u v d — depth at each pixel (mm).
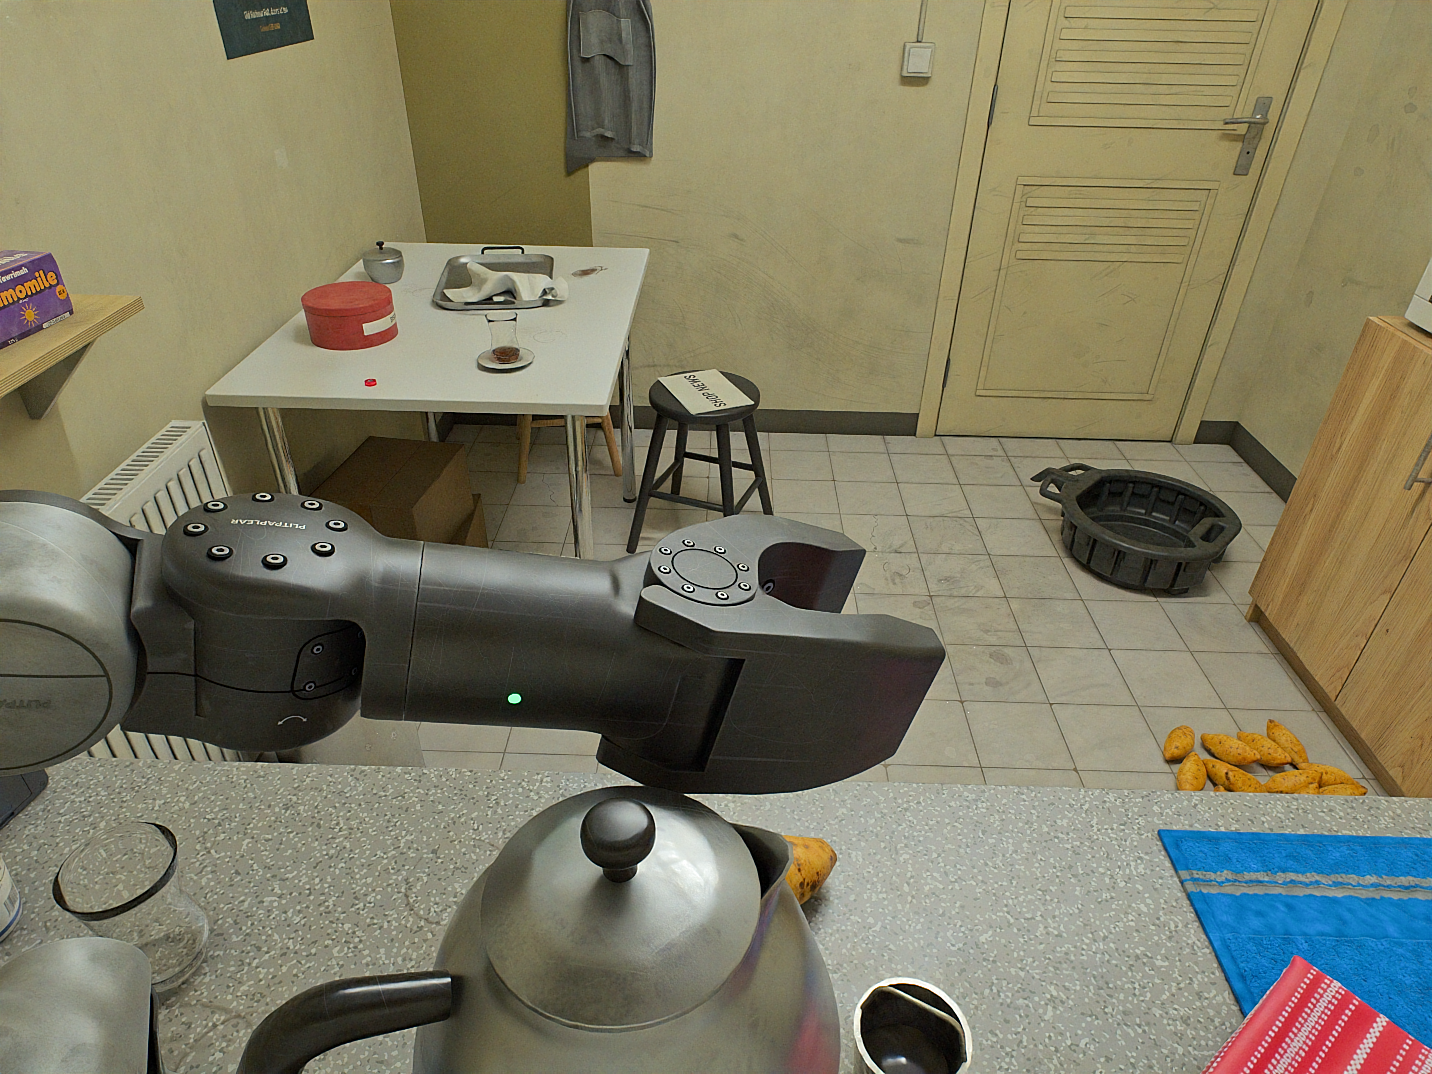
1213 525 2429
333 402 1621
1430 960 558
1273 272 2823
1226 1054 493
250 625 280
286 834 626
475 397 1624
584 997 248
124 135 1408
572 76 2538
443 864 608
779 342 2988
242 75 1742
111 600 275
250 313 1796
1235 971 550
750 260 2841
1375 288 2463
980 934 572
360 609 293
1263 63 2508
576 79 2541
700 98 2589
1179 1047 515
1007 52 2508
